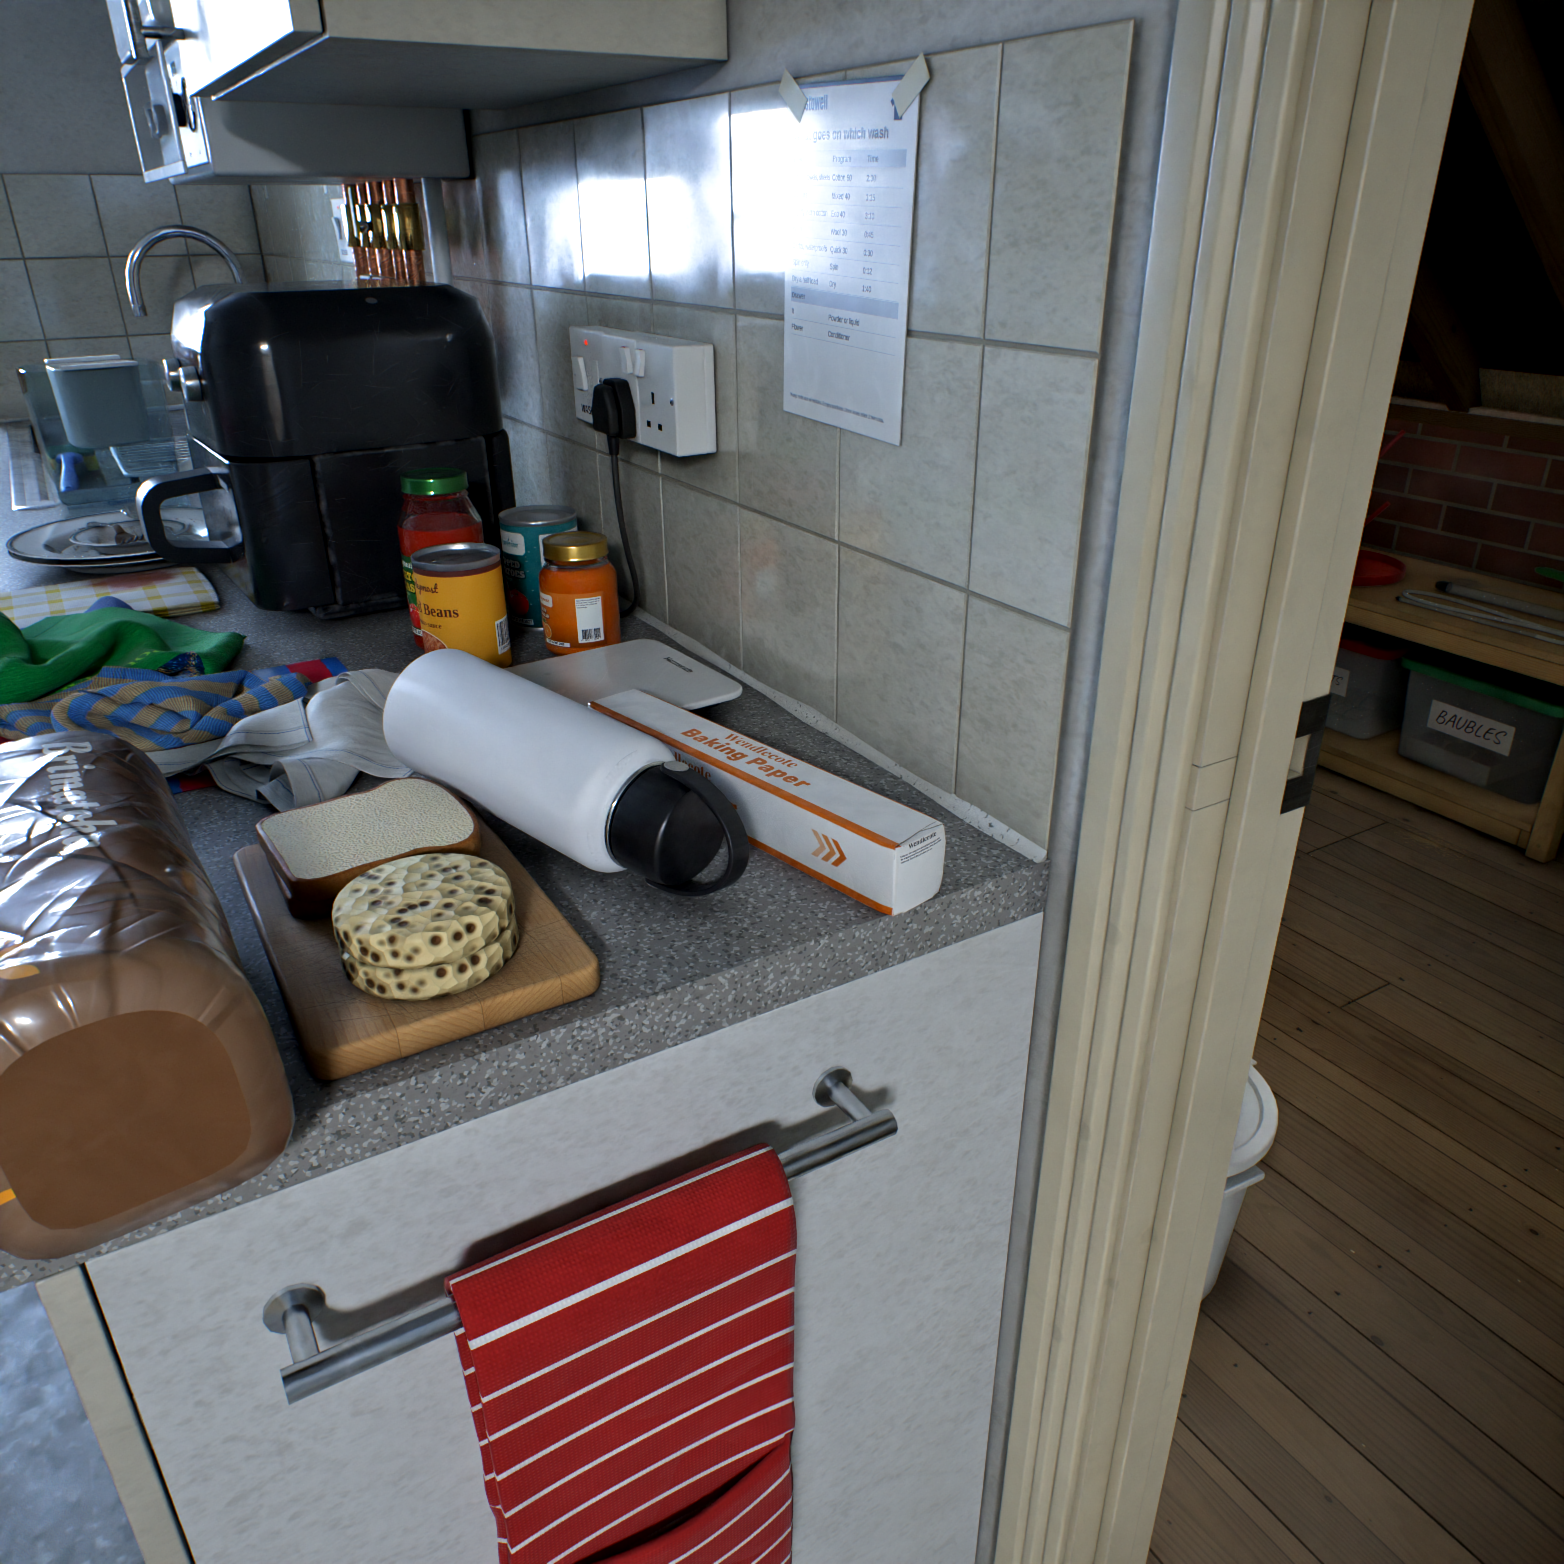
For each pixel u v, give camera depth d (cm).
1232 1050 76.4
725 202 89.8
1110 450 63.5
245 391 107.8
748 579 100.5
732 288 91.8
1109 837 68.4
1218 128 52.0
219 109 120.0
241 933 68.4
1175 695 62.3
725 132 87.5
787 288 84.9
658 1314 61.5
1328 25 48.6
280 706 93.1
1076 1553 93.8
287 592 114.9
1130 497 60.9
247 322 106.0
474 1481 69.7
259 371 107.1
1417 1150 179.4
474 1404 63.9
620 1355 61.4
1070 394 64.2
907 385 76.0
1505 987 216.7
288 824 71.0
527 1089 60.7
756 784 74.9
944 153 68.2
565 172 113.0
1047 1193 81.9
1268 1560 125.1
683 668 102.4
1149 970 69.2
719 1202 62.7
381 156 128.9
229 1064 47.0
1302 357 55.3
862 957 69.9
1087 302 61.7
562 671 102.0
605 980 63.9
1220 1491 131.9
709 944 67.0
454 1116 59.0
